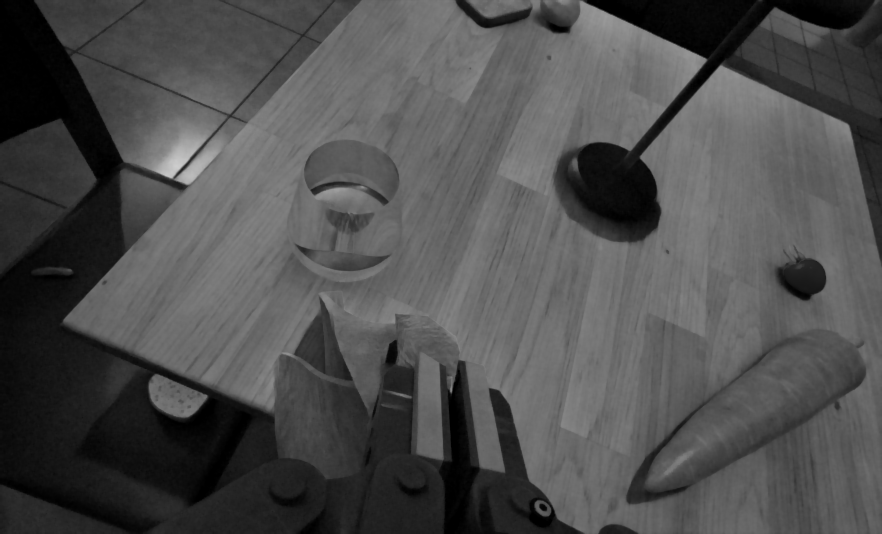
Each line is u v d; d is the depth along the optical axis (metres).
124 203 0.672
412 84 0.518
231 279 0.358
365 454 0.099
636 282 0.455
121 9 1.484
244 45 1.538
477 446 0.090
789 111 0.689
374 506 0.070
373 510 0.069
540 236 0.454
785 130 0.660
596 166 0.495
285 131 0.442
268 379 0.329
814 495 0.388
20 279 0.587
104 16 1.452
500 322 0.396
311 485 0.070
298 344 0.346
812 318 0.489
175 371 0.318
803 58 2.501
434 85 0.526
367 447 0.099
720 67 0.704
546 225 0.463
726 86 0.681
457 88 0.533
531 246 0.445
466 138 0.496
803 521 0.374
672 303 0.453
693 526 0.350
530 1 0.637
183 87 1.390
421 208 0.436
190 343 0.328
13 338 0.549
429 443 0.087
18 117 0.581
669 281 0.466
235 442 0.570
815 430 0.420
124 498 0.506
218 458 0.551
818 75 2.444
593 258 0.457
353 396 0.174
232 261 0.365
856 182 0.639
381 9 0.572
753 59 2.356
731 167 0.586
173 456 0.534
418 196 0.442
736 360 0.437
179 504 0.517
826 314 0.497
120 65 1.374
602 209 0.479
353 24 0.544
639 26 1.817
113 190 0.679
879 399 0.456
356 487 0.078
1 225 1.067
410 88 0.514
